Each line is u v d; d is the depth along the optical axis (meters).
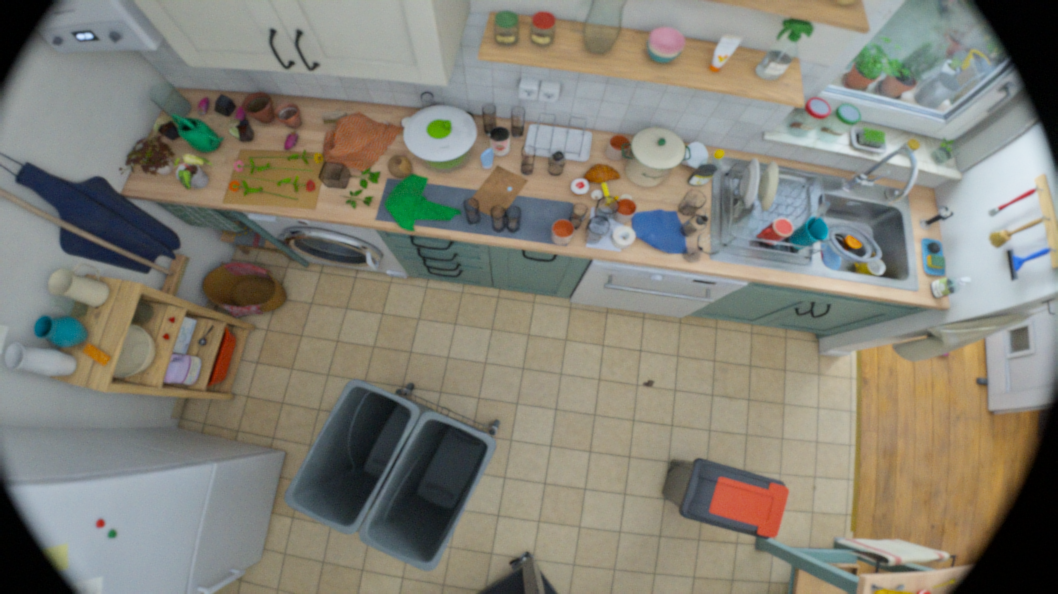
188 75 1.855
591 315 2.592
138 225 1.822
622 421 2.424
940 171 1.691
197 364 2.154
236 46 1.222
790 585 1.982
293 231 2.036
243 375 2.468
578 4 1.310
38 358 1.393
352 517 1.583
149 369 1.863
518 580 2.021
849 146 1.712
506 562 2.213
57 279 1.504
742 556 2.222
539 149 1.859
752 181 1.631
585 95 1.698
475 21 1.421
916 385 2.486
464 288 2.630
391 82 1.777
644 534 2.258
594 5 1.305
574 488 2.323
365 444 2.111
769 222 1.786
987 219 1.547
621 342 2.549
